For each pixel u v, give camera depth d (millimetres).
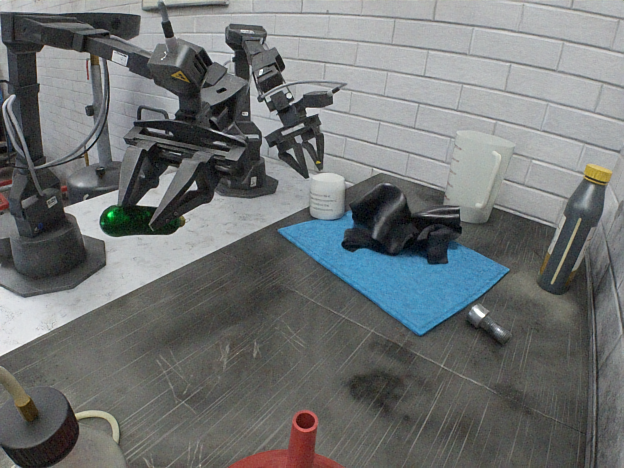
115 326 437
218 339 441
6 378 338
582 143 784
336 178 743
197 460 301
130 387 360
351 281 572
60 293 565
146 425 324
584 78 734
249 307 501
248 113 1003
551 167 847
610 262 557
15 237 555
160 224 342
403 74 995
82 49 427
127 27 1258
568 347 470
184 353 414
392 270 613
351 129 1155
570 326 514
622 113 708
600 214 521
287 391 382
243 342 441
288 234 692
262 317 486
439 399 386
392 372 418
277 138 683
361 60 1054
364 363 428
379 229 631
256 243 661
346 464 312
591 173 523
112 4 1711
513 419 362
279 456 280
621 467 255
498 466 312
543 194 879
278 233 703
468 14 838
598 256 655
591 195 522
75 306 543
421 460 318
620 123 717
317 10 1077
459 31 866
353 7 1008
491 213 905
